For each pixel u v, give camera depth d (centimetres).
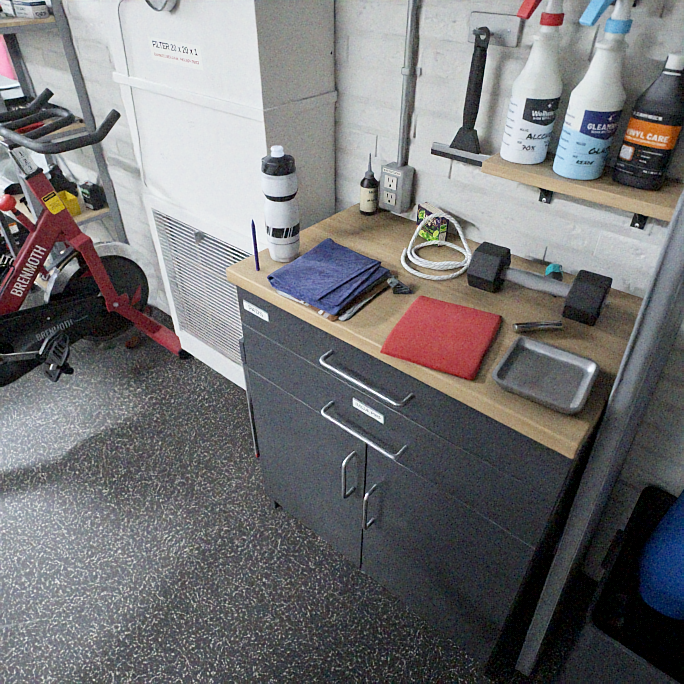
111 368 222.2
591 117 84.1
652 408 113.5
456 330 93.2
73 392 210.5
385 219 130.8
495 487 91.6
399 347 89.4
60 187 236.8
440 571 116.8
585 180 90.3
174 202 154.8
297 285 100.6
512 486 88.7
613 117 84.0
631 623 122.4
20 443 189.5
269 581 149.7
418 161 122.2
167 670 131.5
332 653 134.8
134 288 220.0
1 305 180.1
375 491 118.7
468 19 100.3
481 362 86.6
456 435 91.8
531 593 147.3
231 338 176.5
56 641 136.7
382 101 121.5
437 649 135.7
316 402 117.1
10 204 168.9
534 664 127.1
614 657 96.8
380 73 118.5
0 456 184.7
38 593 146.6
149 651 135.0
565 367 85.9
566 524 95.2
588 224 104.4
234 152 126.2
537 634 117.4
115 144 209.0
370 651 135.2
